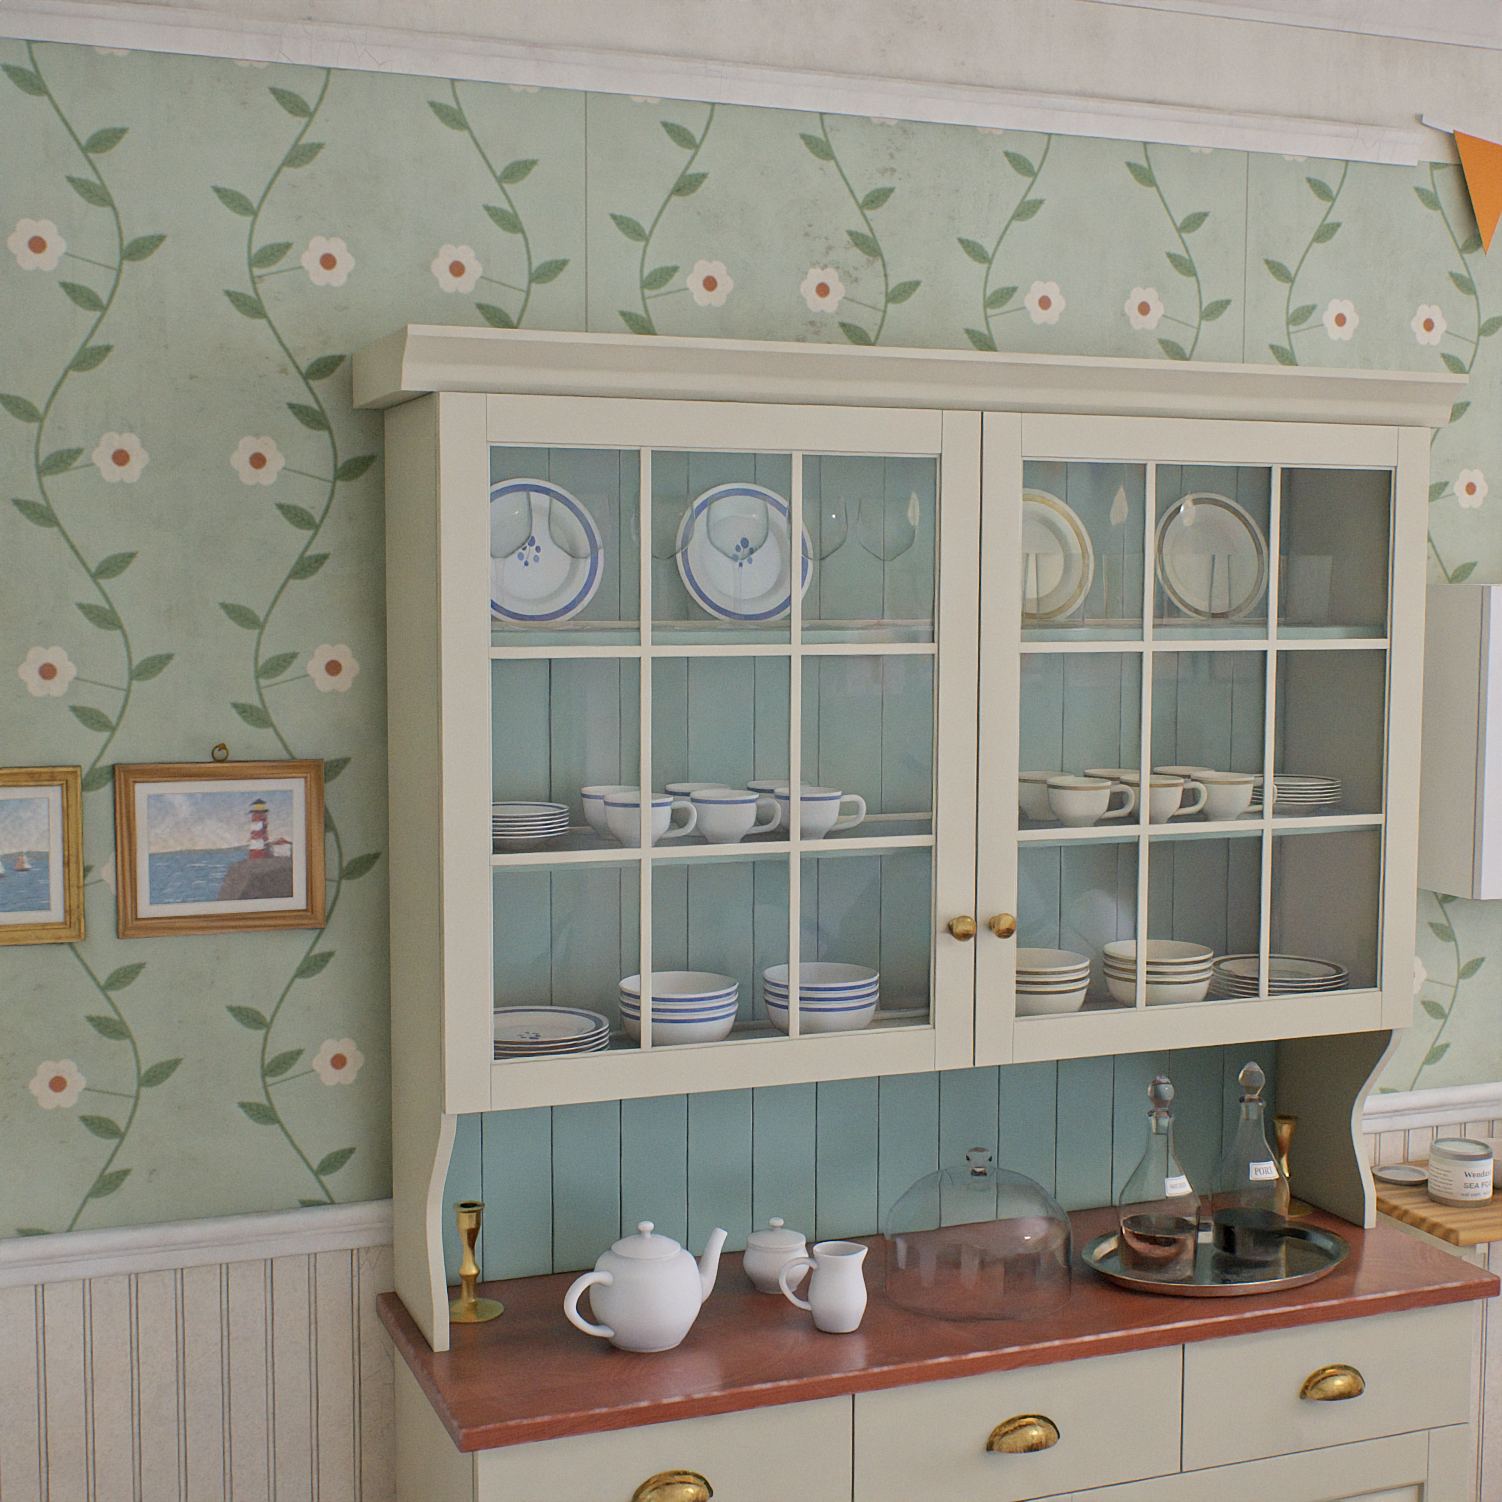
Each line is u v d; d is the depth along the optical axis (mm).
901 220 2966
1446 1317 2862
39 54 2537
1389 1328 2828
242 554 2671
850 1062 2664
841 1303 2621
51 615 2593
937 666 2669
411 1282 2680
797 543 2585
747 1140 2942
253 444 2665
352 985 2767
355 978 2767
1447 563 3358
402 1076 2698
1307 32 3185
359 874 2758
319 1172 2770
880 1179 3023
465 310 2750
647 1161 2890
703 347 2490
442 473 2414
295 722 2712
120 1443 2700
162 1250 2689
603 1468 2428
